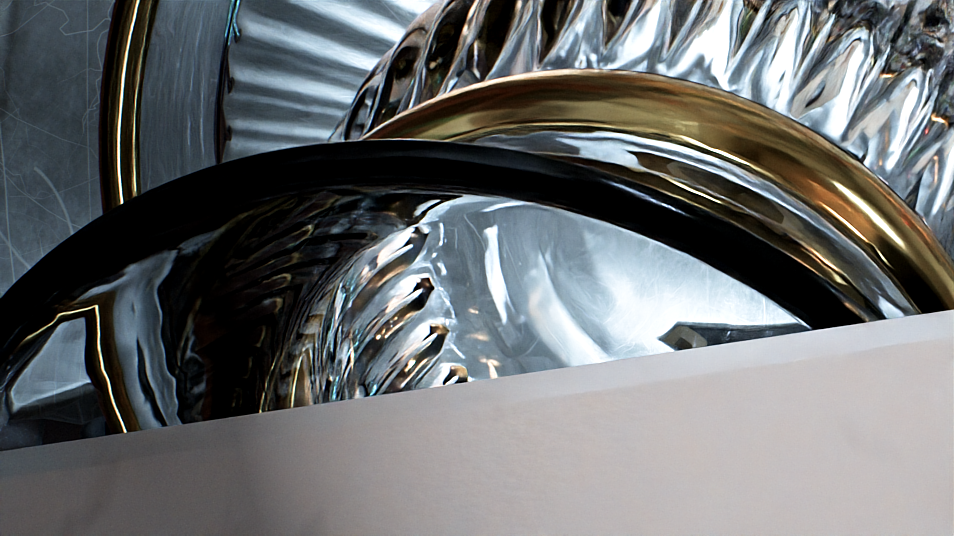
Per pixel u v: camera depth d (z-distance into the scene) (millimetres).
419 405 74
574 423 71
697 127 131
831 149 134
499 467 68
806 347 76
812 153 133
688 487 66
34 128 380
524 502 66
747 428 69
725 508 64
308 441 71
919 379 71
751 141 131
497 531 64
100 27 385
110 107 187
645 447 69
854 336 77
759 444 68
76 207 388
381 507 66
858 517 63
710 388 72
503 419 71
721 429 69
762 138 132
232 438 72
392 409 74
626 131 130
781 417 70
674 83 134
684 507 65
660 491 66
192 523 66
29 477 70
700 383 73
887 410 70
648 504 65
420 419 72
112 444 74
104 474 70
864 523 63
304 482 68
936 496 64
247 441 72
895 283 132
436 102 135
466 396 75
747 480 66
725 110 132
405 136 134
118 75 186
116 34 185
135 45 185
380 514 66
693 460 67
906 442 67
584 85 133
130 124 188
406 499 66
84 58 384
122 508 67
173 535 65
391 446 70
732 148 131
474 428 71
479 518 65
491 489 67
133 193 190
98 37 385
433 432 71
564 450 69
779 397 71
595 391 73
